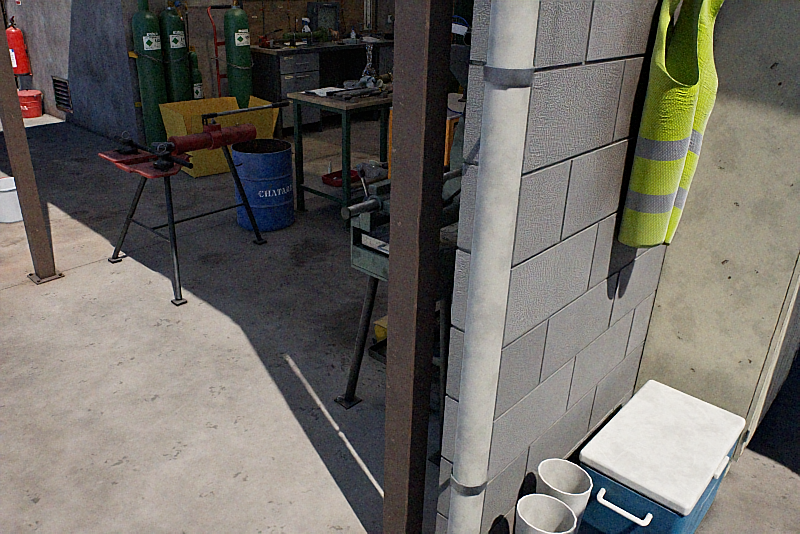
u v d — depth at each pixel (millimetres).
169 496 2047
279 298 3312
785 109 1733
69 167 5334
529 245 1359
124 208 4461
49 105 7123
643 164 1568
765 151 1801
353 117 7415
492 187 1126
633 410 1975
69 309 3135
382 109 4816
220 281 3469
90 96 6292
